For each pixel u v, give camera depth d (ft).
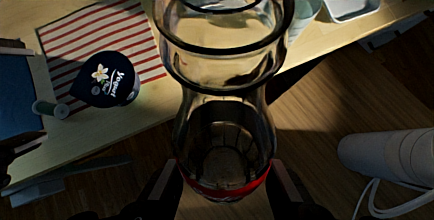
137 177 3.632
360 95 1.599
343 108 1.594
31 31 1.411
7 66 1.382
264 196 1.541
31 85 1.347
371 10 1.245
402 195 1.477
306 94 1.629
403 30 2.227
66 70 1.347
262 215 1.522
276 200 0.304
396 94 1.581
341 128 1.573
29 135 0.648
